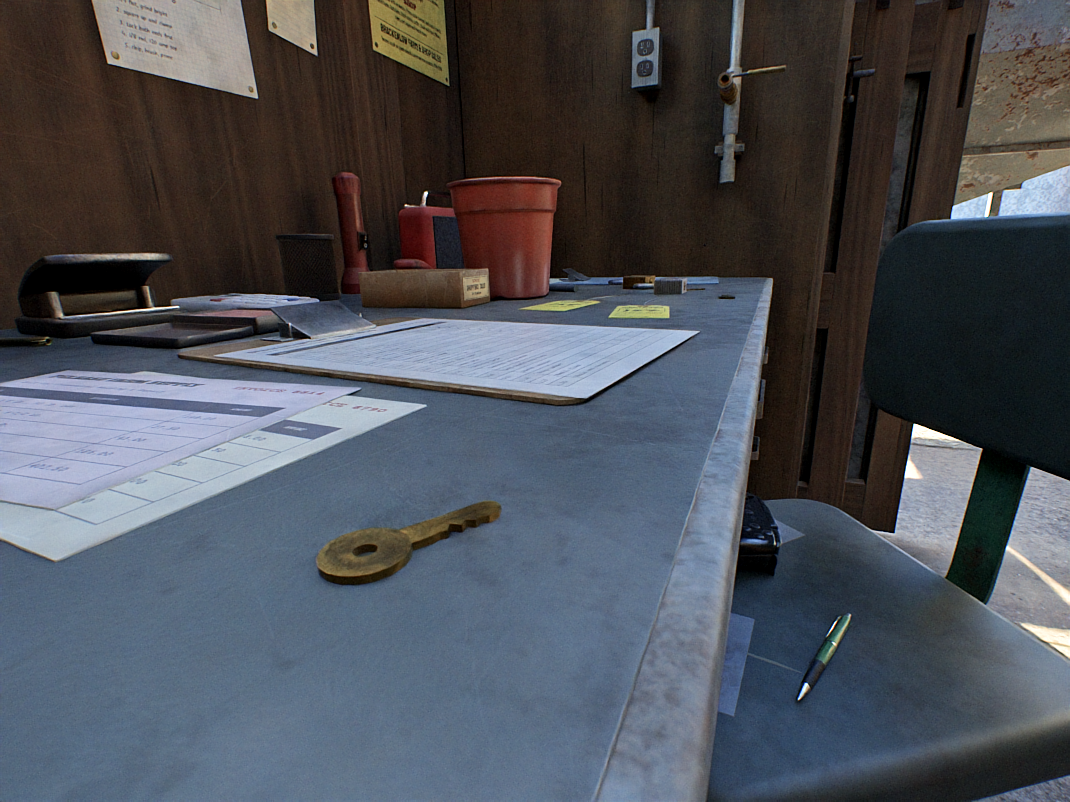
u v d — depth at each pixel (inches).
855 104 49.43
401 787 2.79
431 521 5.37
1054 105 70.04
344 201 36.59
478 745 3.02
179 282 29.90
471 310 25.50
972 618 20.95
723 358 13.24
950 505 68.48
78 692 3.46
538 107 51.02
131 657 3.75
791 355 48.54
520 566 4.72
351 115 40.54
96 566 4.88
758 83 43.93
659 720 3.20
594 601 4.23
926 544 59.81
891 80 47.50
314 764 2.93
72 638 3.95
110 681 3.54
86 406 10.02
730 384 10.74
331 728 3.15
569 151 51.04
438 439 7.98
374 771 2.88
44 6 23.53
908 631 20.34
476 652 3.72
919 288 24.92
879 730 16.24
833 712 16.90
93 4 25.10
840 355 54.90
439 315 23.78
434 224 41.69
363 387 11.22
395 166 45.61
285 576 4.66
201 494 6.24
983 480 24.18
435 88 49.77
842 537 26.94
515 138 52.63
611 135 49.24
